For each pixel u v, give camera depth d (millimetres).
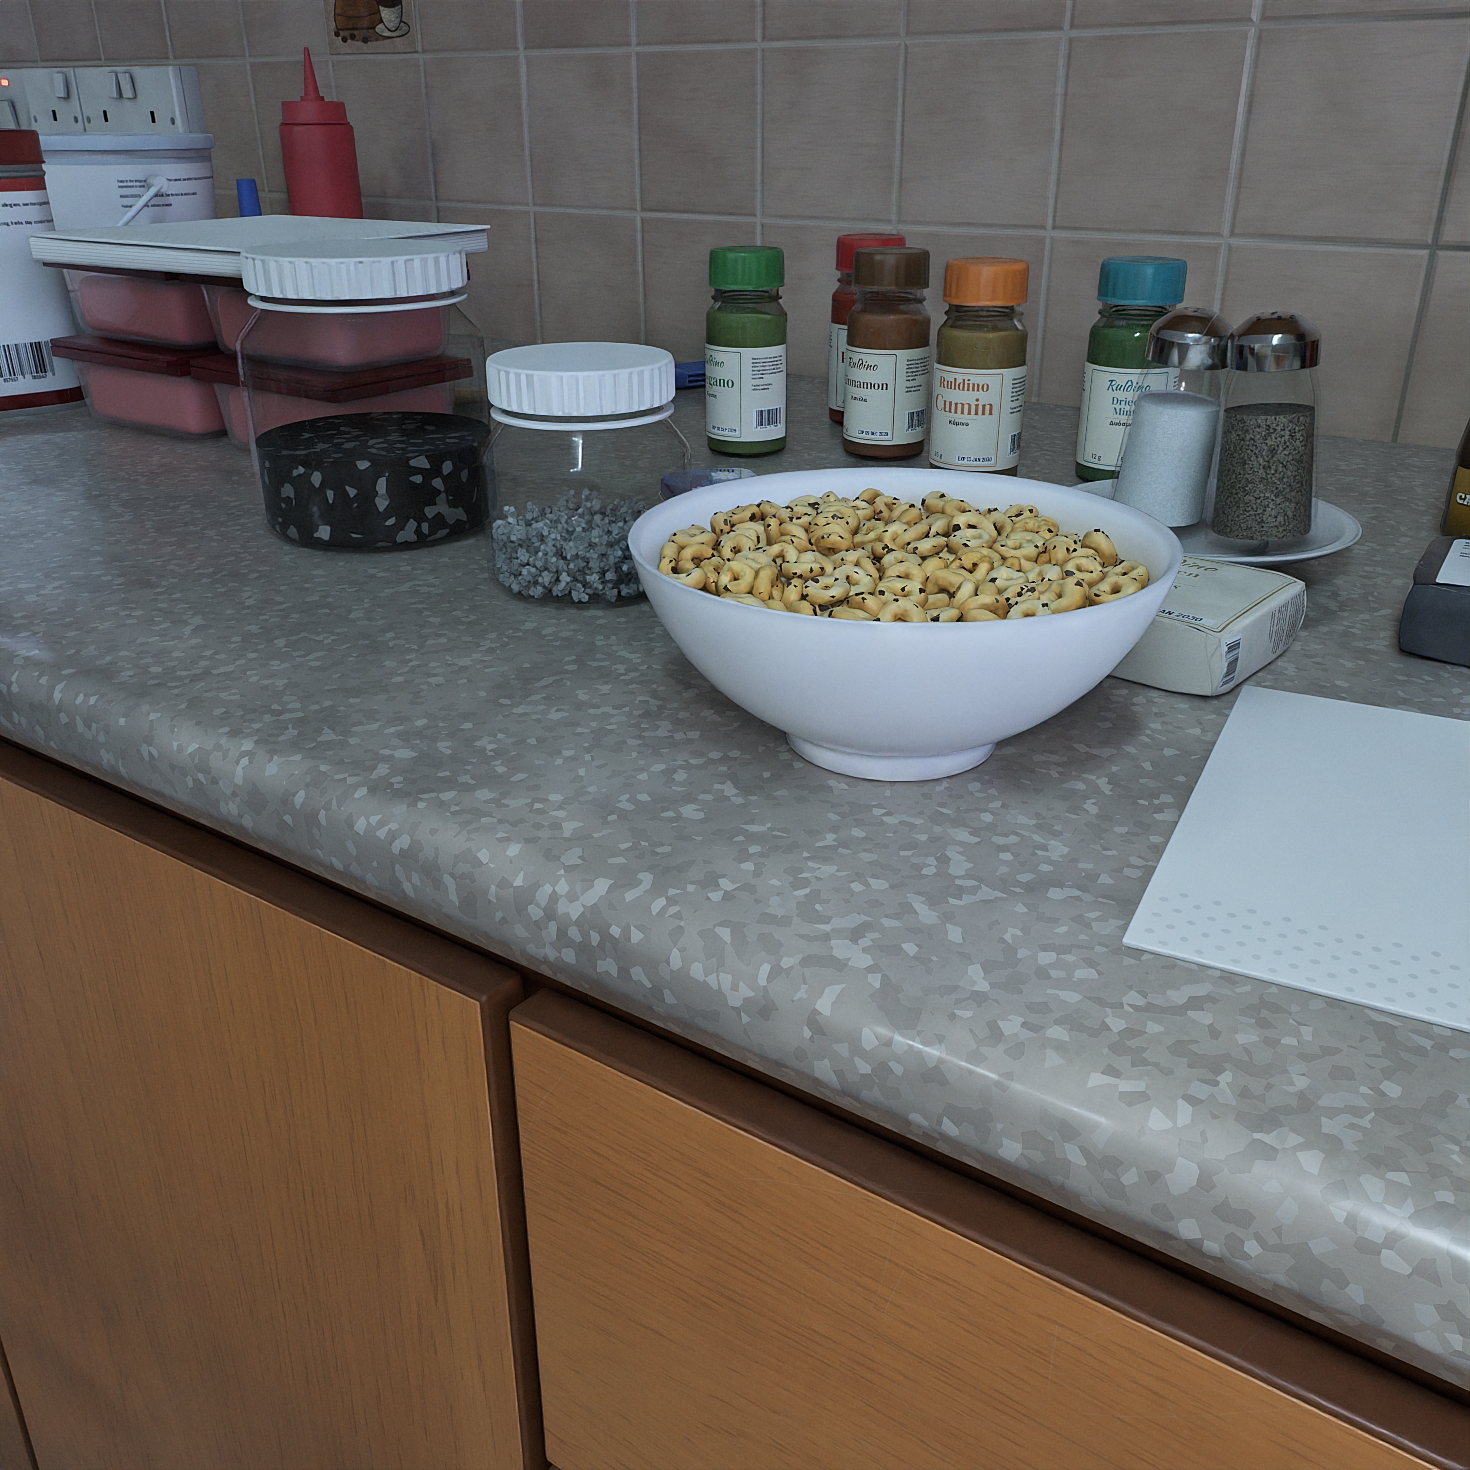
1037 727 409
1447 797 363
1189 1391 293
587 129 989
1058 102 793
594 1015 391
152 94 1213
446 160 1077
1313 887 322
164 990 516
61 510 635
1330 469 697
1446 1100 256
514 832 351
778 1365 374
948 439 658
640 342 1026
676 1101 361
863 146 871
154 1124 563
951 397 650
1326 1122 250
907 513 411
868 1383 354
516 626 492
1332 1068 264
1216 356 532
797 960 299
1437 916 310
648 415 493
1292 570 547
